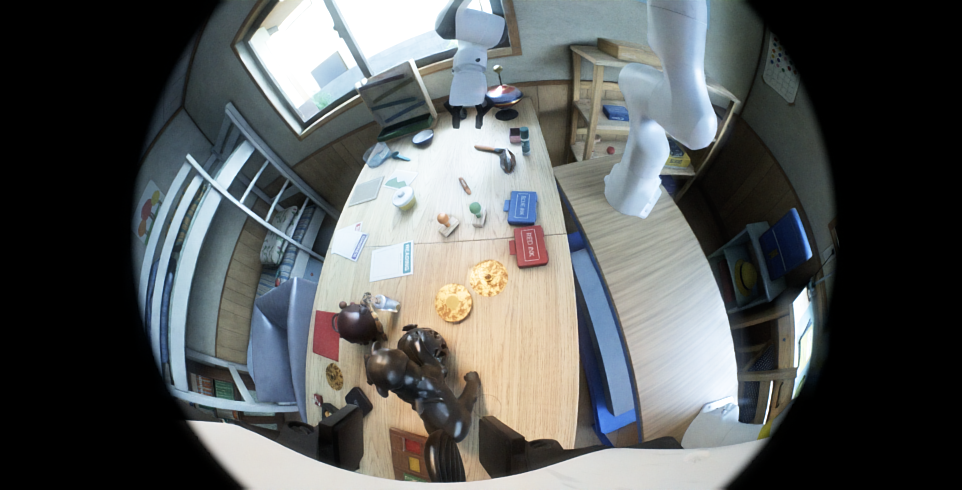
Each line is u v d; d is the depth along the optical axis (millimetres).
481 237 508
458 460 160
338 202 1641
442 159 704
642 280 398
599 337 712
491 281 445
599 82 501
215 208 486
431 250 522
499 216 527
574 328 356
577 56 585
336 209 1749
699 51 89
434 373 262
